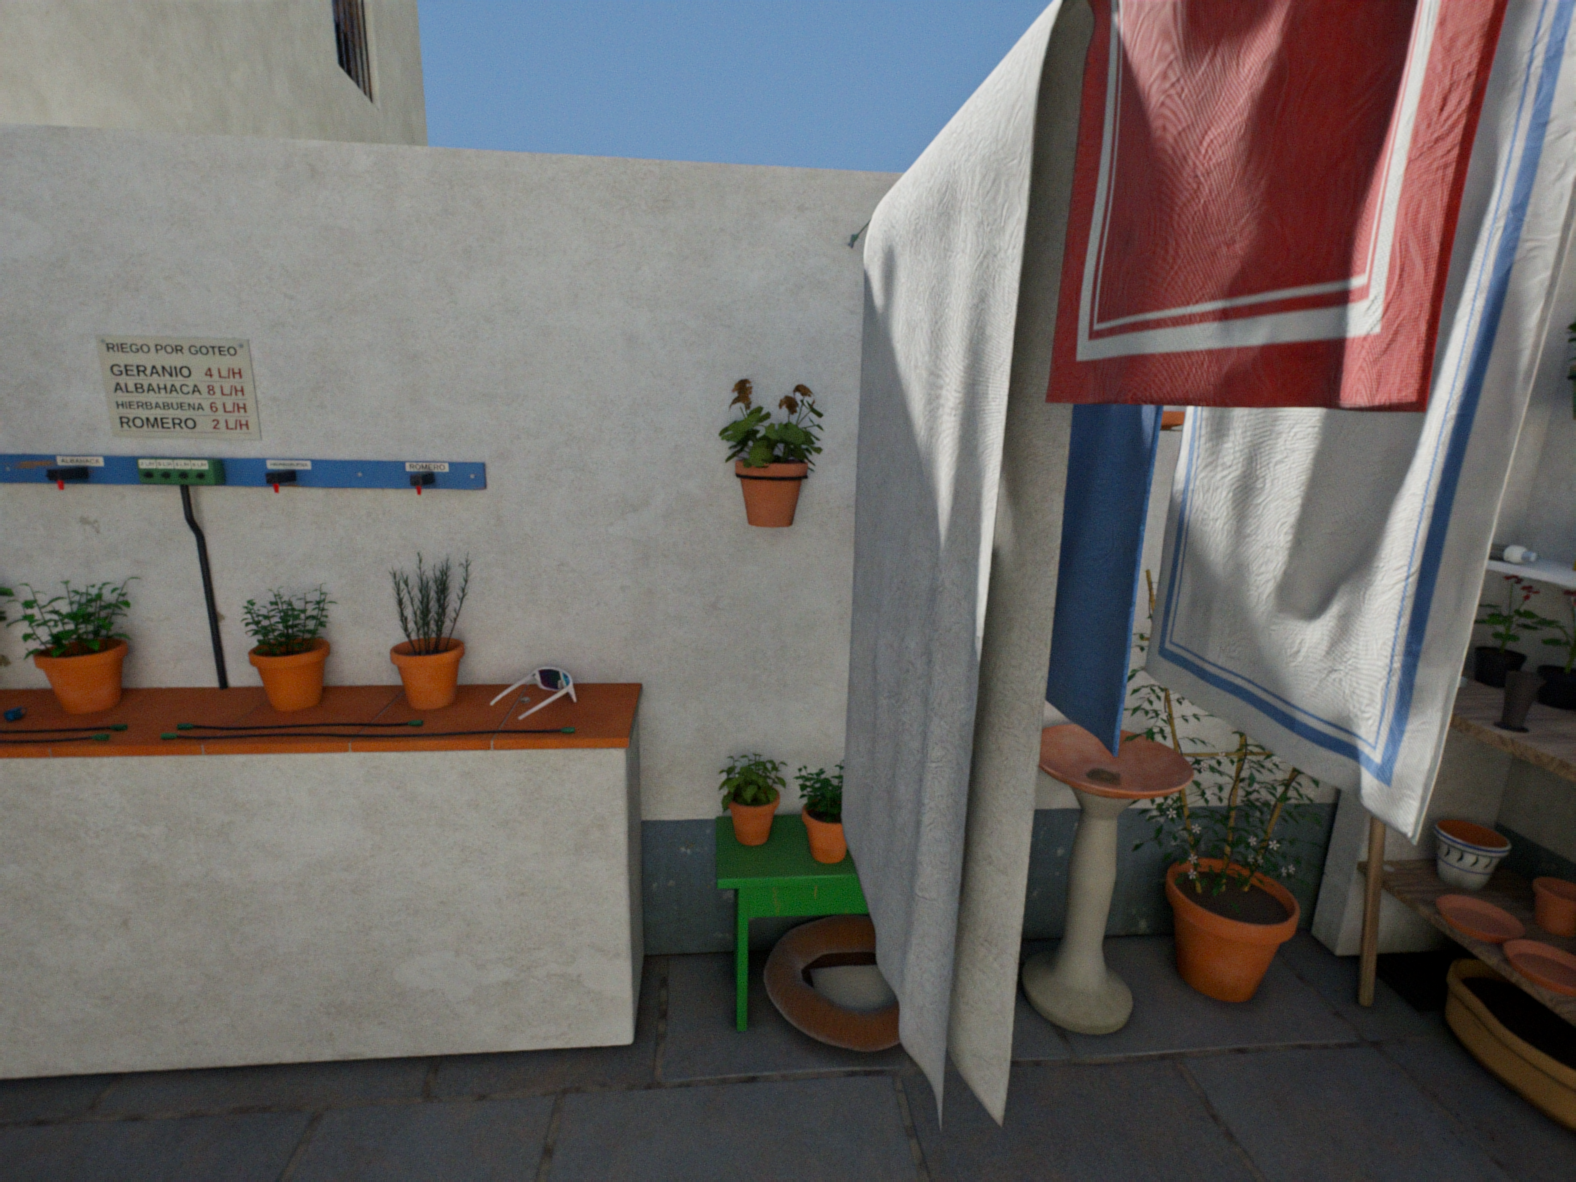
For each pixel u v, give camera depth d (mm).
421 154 1641
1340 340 399
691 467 1849
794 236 1750
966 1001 1012
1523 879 2079
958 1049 1038
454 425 1777
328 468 1751
